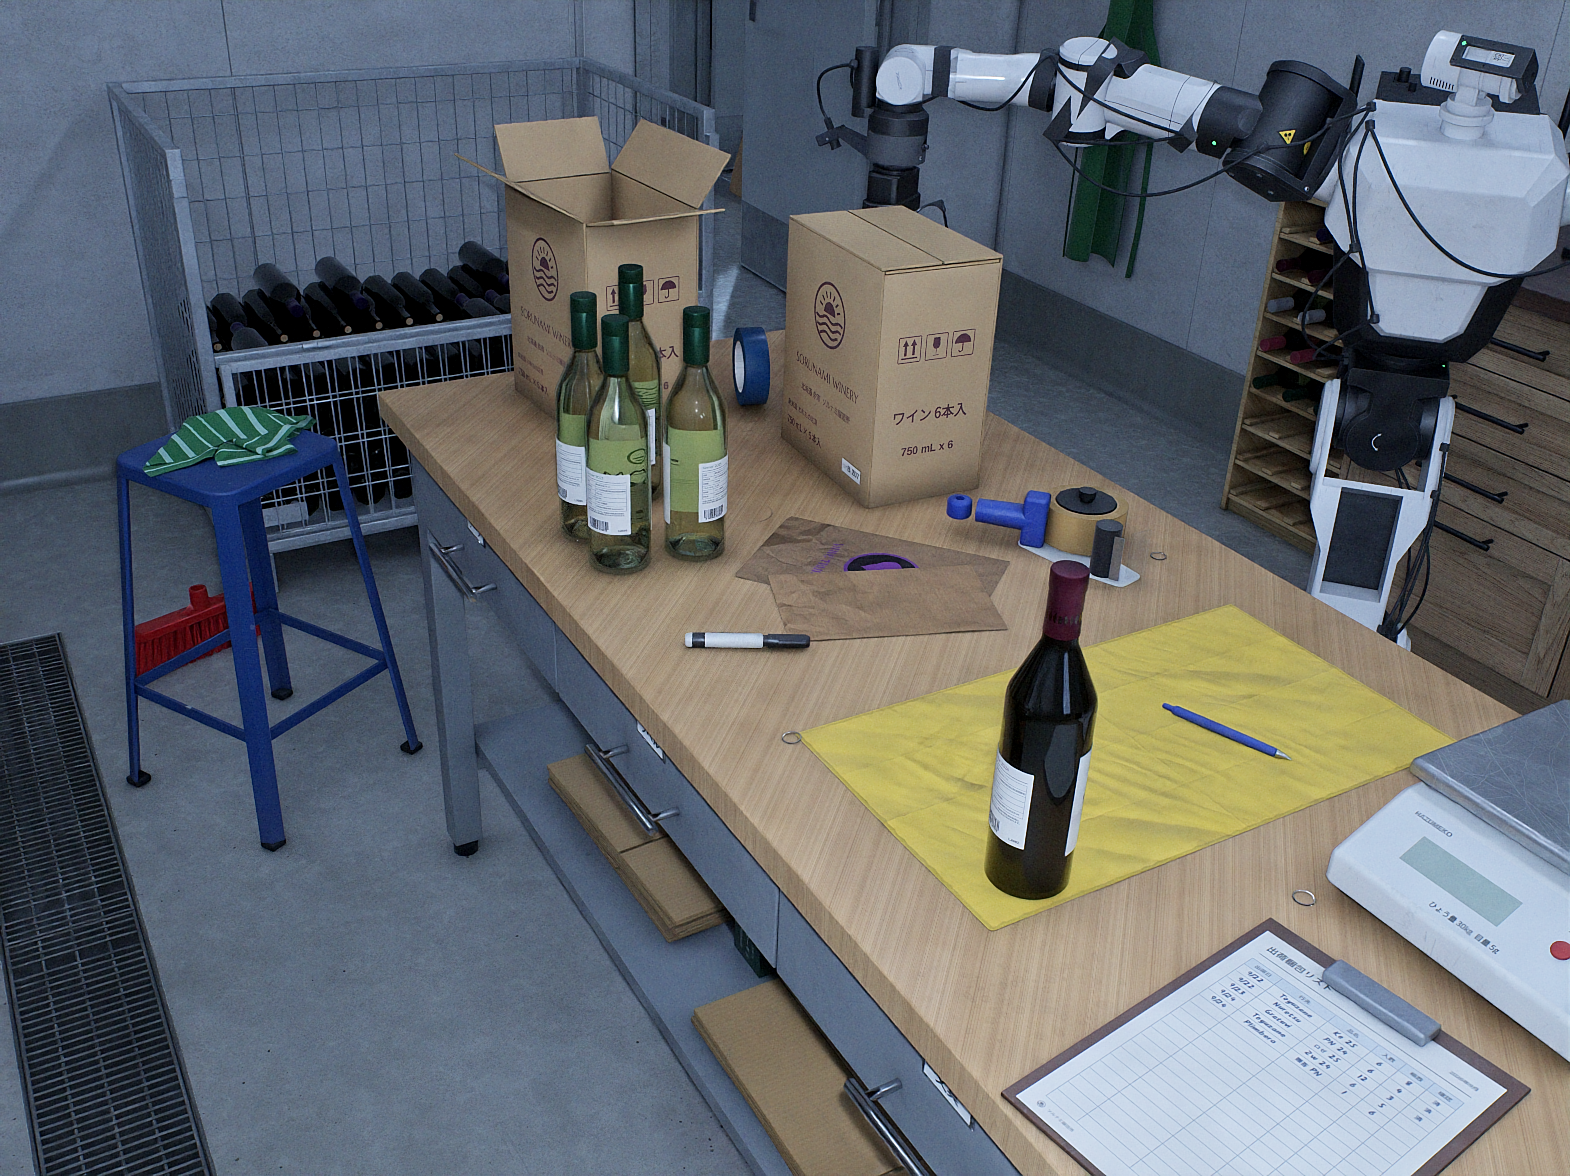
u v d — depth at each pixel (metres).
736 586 1.771
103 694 3.079
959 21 4.748
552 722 2.621
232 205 3.882
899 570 1.816
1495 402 2.943
